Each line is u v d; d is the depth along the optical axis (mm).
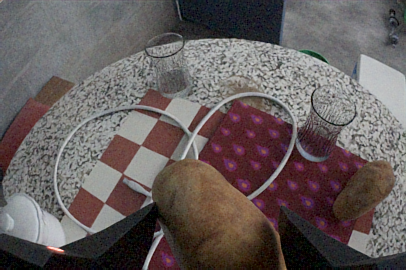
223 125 362
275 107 375
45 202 323
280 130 348
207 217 104
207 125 369
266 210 290
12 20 653
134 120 388
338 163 310
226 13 1439
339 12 1744
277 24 1229
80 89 445
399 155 303
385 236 245
